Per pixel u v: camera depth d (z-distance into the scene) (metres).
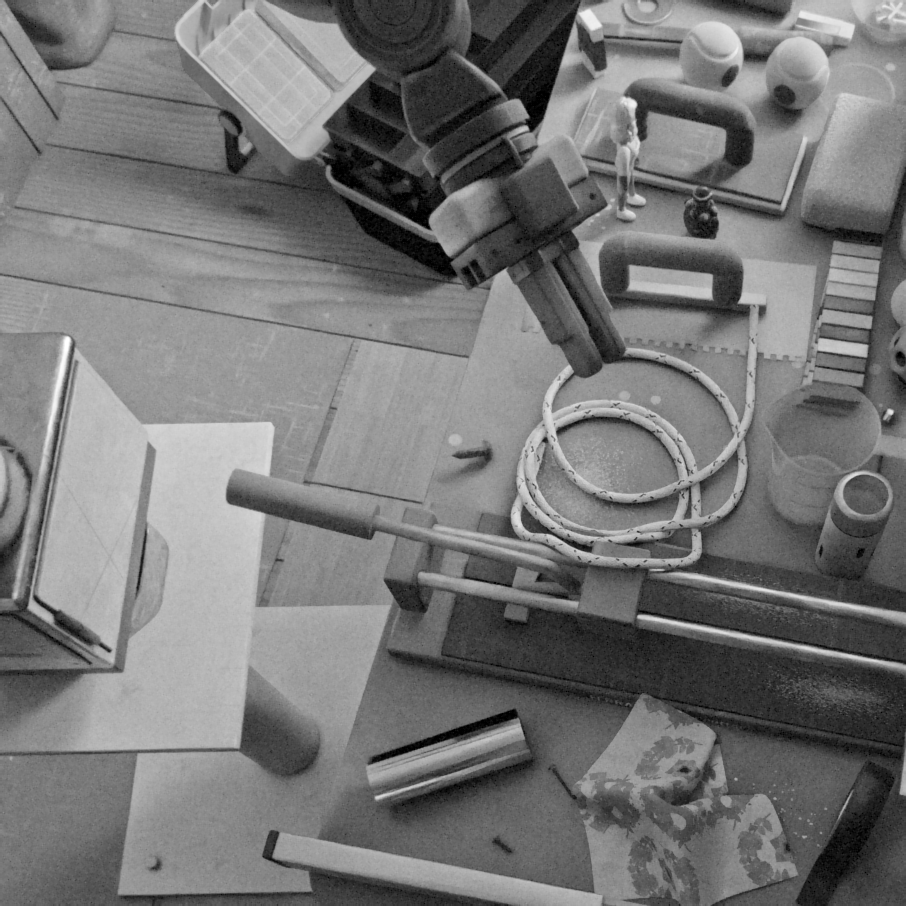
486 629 0.953
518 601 0.906
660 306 1.090
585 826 0.922
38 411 0.900
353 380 1.966
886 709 0.927
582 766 0.940
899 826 0.921
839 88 1.180
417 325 2.006
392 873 0.859
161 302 2.030
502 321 1.087
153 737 1.058
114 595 0.993
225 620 1.097
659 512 1.018
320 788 1.711
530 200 0.637
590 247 1.114
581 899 0.851
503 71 1.949
